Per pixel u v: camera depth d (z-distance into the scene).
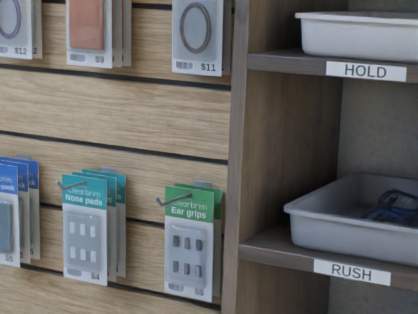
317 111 1.110
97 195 1.292
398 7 1.134
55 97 1.378
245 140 0.940
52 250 1.419
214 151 1.269
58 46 1.363
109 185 1.309
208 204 1.241
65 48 1.358
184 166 1.294
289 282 1.095
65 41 1.356
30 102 1.400
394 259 0.900
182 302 1.327
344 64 0.876
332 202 1.051
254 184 0.973
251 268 0.992
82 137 1.366
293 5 1.009
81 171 1.375
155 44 1.289
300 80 1.052
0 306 1.482
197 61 1.226
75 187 1.307
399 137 1.156
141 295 1.356
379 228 0.900
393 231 0.894
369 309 1.205
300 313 1.140
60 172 1.392
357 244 0.914
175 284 1.289
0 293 1.478
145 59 1.299
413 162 1.152
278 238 0.980
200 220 1.252
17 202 1.360
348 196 1.098
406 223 0.980
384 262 0.909
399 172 1.162
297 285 1.119
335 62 0.879
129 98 1.320
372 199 1.128
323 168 1.152
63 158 1.386
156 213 1.325
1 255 1.393
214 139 1.267
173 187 1.261
